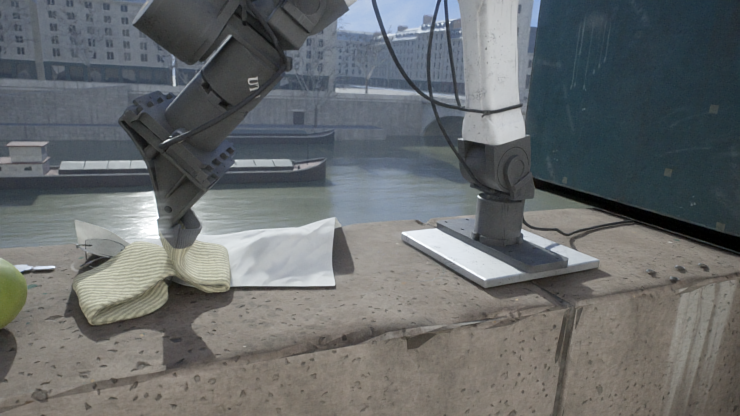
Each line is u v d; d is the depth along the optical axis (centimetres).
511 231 66.5
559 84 105.8
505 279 59.0
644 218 89.3
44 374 38.3
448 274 62.2
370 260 65.5
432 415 51.8
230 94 44.7
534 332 55.0
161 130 45.4
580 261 65.3
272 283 55.9
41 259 60.0
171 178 50.2
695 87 79.8
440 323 51.1
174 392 40.1
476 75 60.3
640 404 65.9
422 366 49.8
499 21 57.7
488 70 59.0
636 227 88.3
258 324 47.5
